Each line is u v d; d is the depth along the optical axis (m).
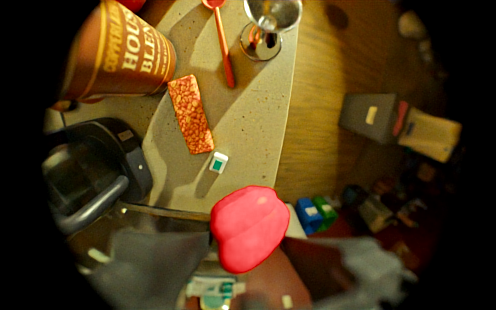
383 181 1.736
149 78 0.096
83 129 0.104
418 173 1.295
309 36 0.776
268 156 0.211
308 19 0.703
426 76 0.922
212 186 0.228
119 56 0.051
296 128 1.154
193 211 0.257
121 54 0.052
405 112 0.579
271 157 0.212
